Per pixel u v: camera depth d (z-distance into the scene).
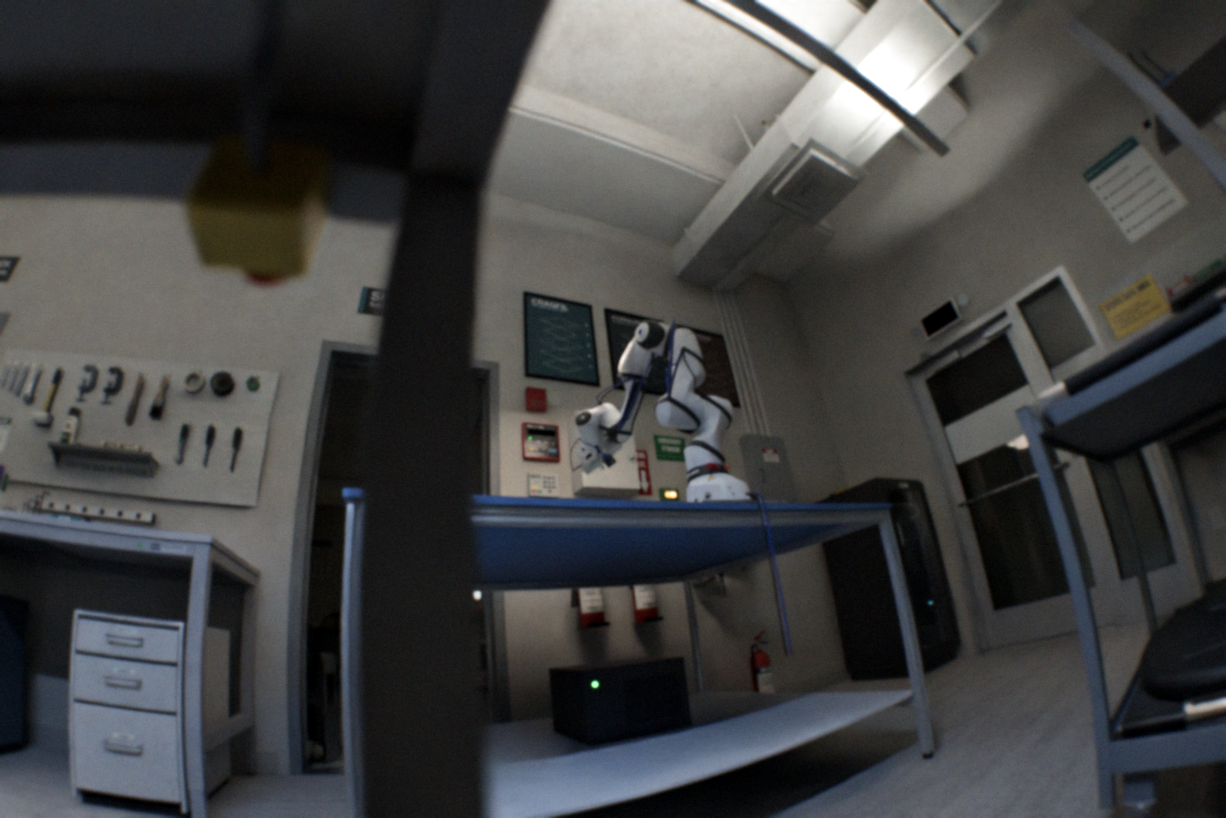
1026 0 1.581
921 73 2.186
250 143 0.183
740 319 4.094
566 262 3.455
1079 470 2.190
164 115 0.199
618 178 3.423
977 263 2.864
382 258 2.797
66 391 1.646
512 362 2.911
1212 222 1.350
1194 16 1.057
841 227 4.048
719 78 3.001
